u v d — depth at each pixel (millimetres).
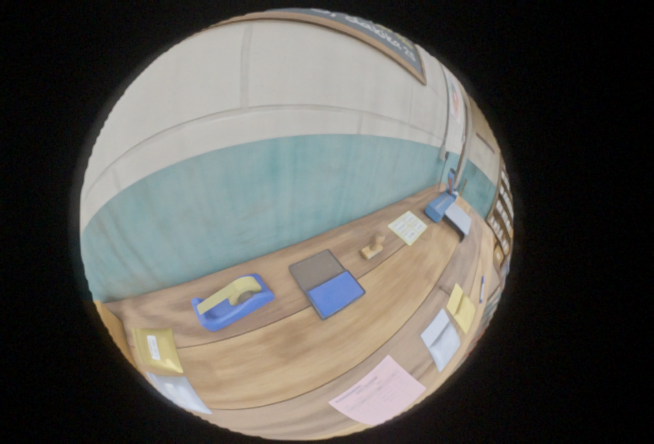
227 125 191
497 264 894
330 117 255
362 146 331
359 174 386
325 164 319
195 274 329
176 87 110
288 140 251
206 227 276
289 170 290
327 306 292
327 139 282
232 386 165
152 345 162
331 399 153
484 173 1205
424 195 660
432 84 260
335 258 387
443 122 444
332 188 371
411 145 419
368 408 114
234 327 263
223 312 264
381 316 279
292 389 175
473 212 608
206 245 299
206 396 125
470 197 1740
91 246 104
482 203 1453
